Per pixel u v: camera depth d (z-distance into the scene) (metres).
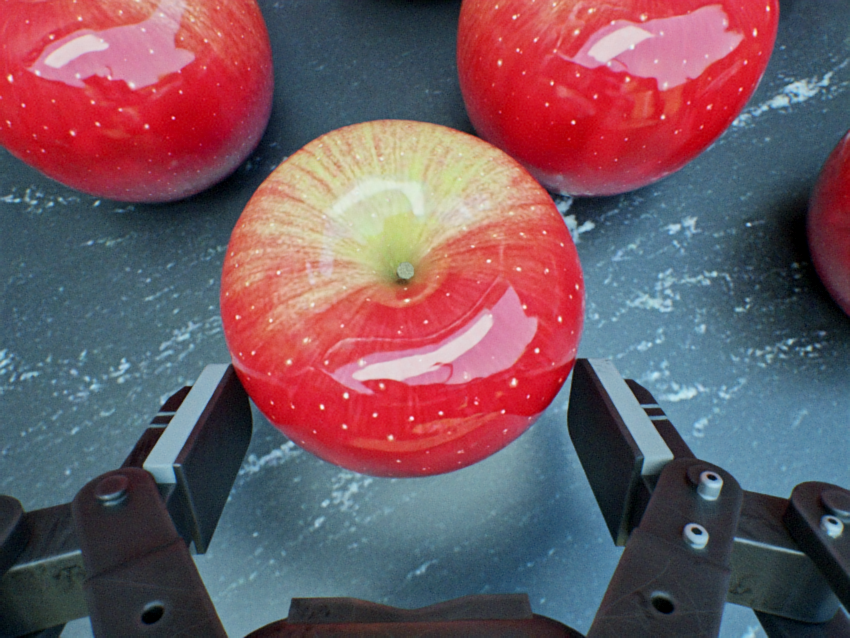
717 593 0.062
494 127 0.145
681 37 0.114
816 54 0.198
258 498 0.155
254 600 0.148
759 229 0.178
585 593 0.147
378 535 0.152
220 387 0.112
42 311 0.173
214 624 0.059
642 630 0.058
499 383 0.095
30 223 0.182
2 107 0.122
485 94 0.139
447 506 0.154
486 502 0.154
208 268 0.176
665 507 0.080
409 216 0.106
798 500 0.081
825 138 0.188
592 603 0.146
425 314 0.097
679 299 0.171
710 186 0.183
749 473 0.156
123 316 0.172
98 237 0.180
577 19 0.117
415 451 0.099
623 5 0.116
